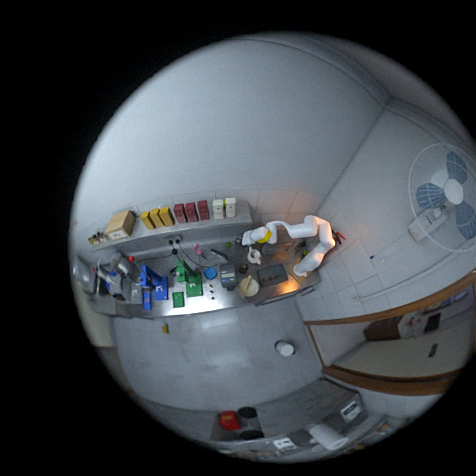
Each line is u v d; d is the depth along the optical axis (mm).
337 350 1677
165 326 1081
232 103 293
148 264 775
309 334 1743
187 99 175
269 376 1229
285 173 759
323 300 1339
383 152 524
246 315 1650
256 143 524
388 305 655
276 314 1787
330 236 746
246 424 548
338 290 1118
